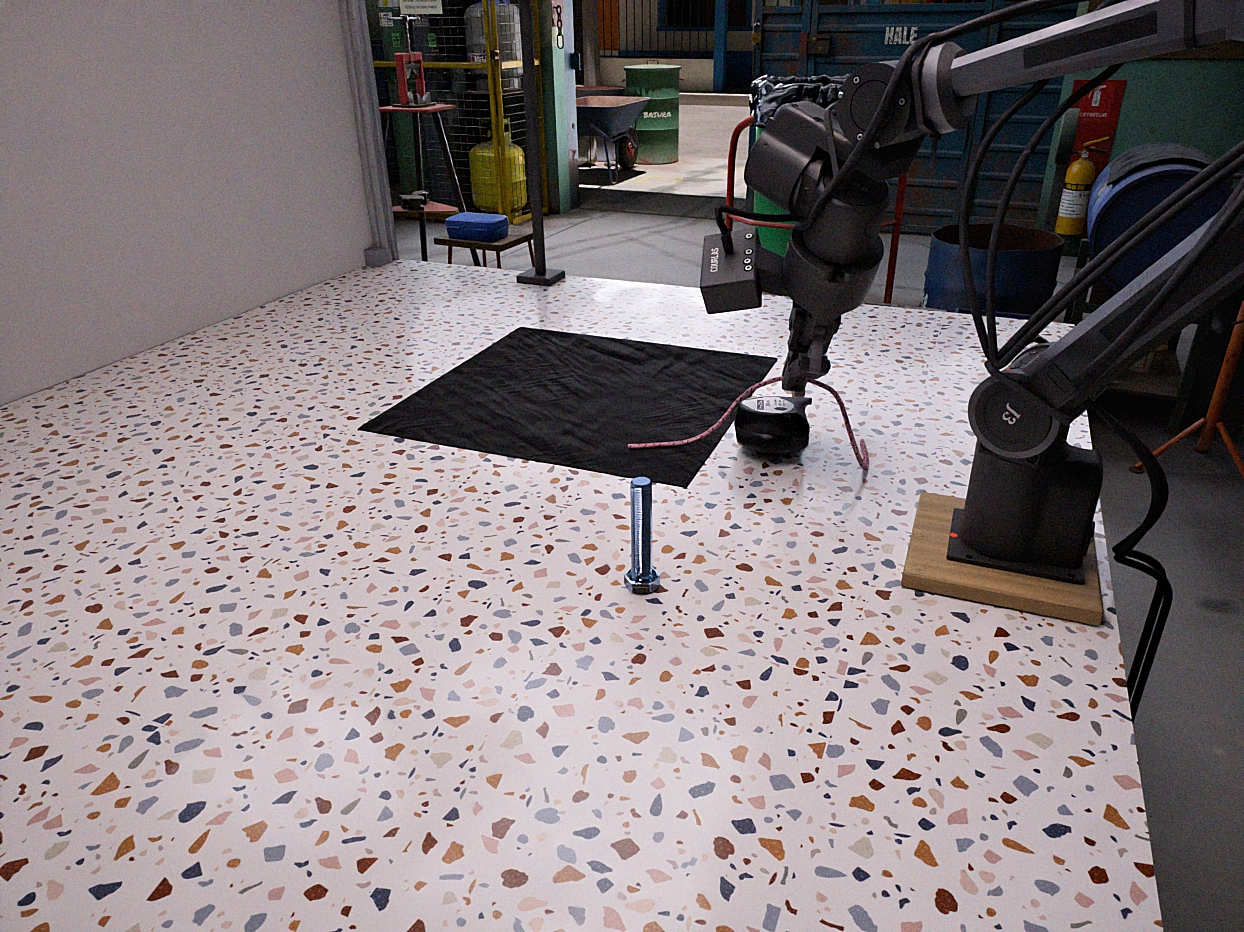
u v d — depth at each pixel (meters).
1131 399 3.130
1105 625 0.623
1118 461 2.705
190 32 1.148
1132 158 2.830
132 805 0.491
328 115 1.403
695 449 0.879
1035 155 5.006
